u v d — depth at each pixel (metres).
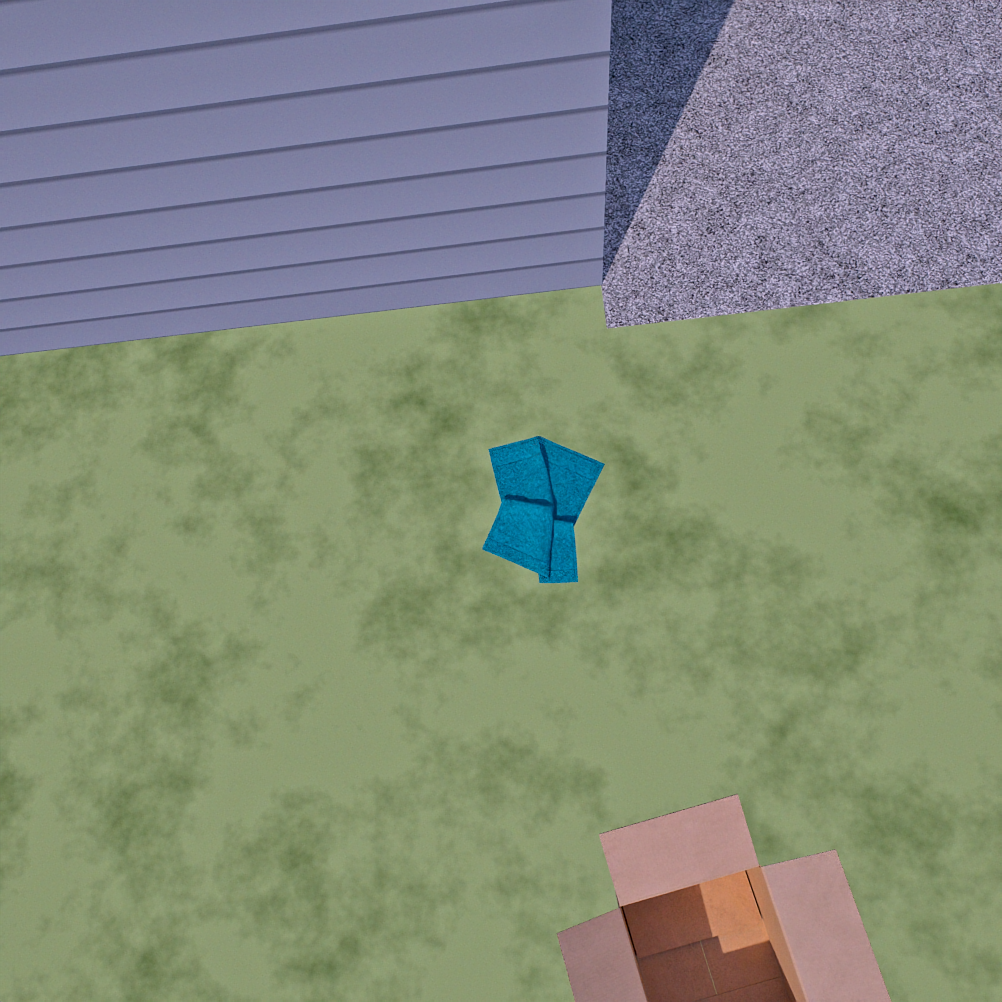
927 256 2.514
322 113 1.805
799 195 2.601
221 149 1.882
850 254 2.535
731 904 2.085
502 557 2.372
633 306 2.545
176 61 1.643
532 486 2.409
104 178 1.938
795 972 1.832
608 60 1.734
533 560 2.353
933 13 2.737
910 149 2.613
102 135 1.811
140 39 1.587
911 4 2.753
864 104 2.668
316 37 1.617
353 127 1.852
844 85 2.692
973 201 2.550
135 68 1.650
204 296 2.445
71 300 2.405
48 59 1.612
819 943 1.817
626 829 1.890
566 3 1.593
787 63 2.730
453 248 2.323
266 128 1.833
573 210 2.206
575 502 2.398
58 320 2.501
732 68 2.741
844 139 2.640
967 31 2.709
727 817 1.889
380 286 2.475
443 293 2.542
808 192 2.601
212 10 1.541
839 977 1.794
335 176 2.000
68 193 1.976
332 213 2.132
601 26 1.651
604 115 1.884
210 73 1.678
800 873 1.854
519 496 2.415
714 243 2.580
